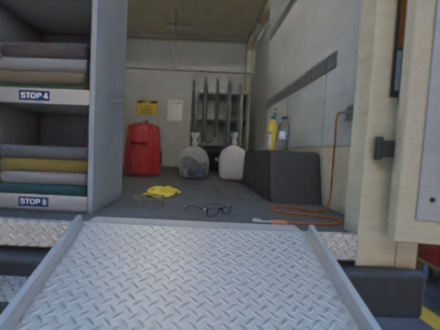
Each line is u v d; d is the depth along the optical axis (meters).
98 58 1.009
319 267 0.740
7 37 1.124
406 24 0.798
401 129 0.796
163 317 0.579
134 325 0.559
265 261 0.754
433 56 0.754
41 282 0.632
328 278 0.703
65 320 0.561
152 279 0.676
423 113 0.770
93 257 0.739
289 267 0.736
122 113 1.372
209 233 0.863
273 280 0.690
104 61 1.075
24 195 1.020
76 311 0.582
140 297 0.624
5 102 1.085
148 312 0.589
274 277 0.700
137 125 2.509
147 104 4.068
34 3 1.067
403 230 0.797
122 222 0.910
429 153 0.770
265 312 0.601
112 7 1.135
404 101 0.788
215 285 0.667
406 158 0.784
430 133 0.767
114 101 1.217
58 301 0.603
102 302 0.607
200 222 0.958
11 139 1.181
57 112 1.347
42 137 1.399
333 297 0.646
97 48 0.994
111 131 1.209
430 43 0.757
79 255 0.743
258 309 0.608
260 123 3.314
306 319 0.588
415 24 0.761
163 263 0.730
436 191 0.773
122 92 1.353
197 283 0.671
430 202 0.777
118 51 1.251
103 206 1.147
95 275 0.679
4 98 0.995
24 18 1.199
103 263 0.720
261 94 3.325
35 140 1.360
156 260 0.740
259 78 3.473
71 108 1.182
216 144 3.722
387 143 0.836
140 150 2.498
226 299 0.630
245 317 0.587
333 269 0.690
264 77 3.206
